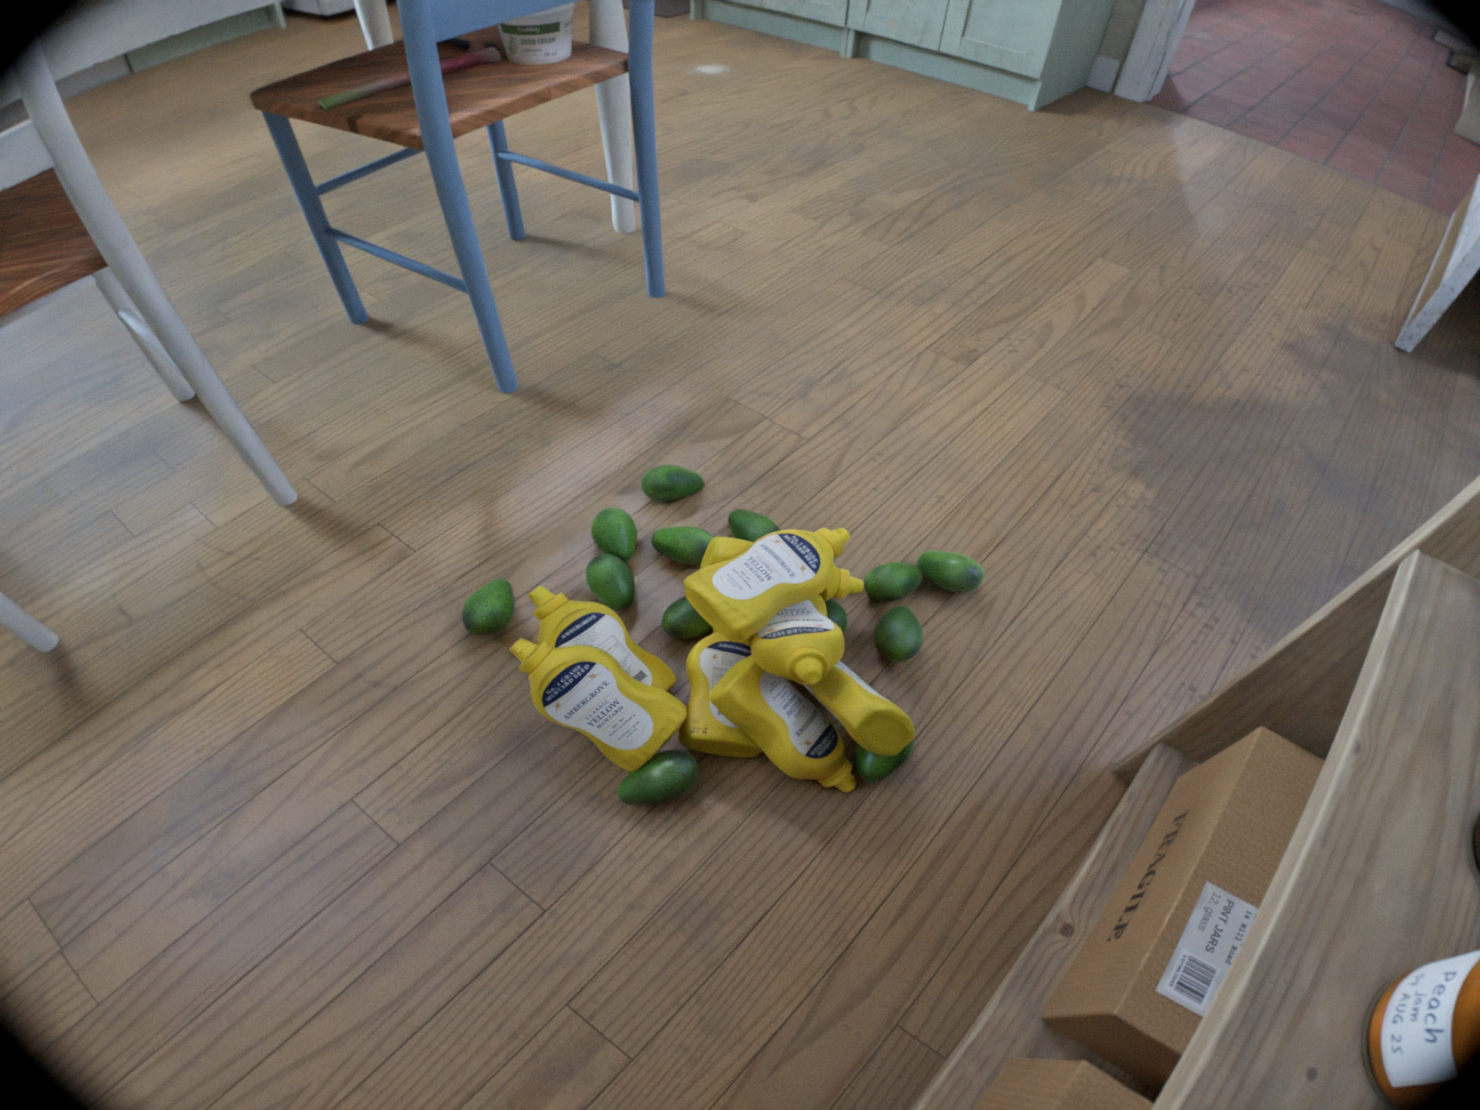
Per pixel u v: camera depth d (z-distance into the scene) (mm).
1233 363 1387
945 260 1561
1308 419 1296
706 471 1157
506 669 934
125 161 1825
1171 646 989
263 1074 644
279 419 1198
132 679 899
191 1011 673
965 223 1665
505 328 1362
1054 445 1221
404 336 1341
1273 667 618
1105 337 1415
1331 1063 282
